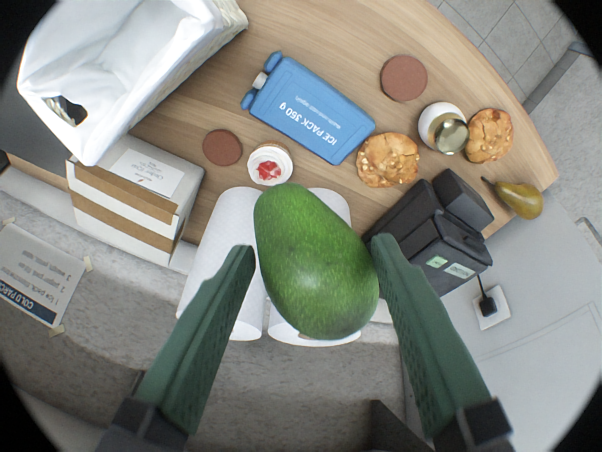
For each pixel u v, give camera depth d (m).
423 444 0.311
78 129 0.181
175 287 0.475
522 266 0.387
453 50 0.213
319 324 0.110
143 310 0.407
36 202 0.351
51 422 0.138
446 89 0.256
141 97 0.150
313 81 0.246
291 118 0.282
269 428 0.373
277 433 0.371
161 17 0.180
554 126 0.718
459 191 0.306
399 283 0.083
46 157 0.268
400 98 0.270
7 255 0.263
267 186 0.406
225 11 0.149
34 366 0.206
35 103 0.131
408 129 0.311
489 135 0.267
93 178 0.245
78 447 0.123
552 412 0.195
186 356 0.060
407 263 0.094
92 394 0.250
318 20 0.210
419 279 0.083
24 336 0.221
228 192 0.403
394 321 0.083
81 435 0.156
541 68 0.724
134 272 0.442
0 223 0.276
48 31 0.090
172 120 0.309
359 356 0.578
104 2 0.111
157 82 0.143
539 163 0.311
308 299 0.107
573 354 0.212
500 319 0.387
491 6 0.589
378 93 0.276
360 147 0.341
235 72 0.261
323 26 0.215
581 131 0.571
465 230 0.357
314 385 0.478
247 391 0.409
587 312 0.216
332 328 0.112
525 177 0.341
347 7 0.195
